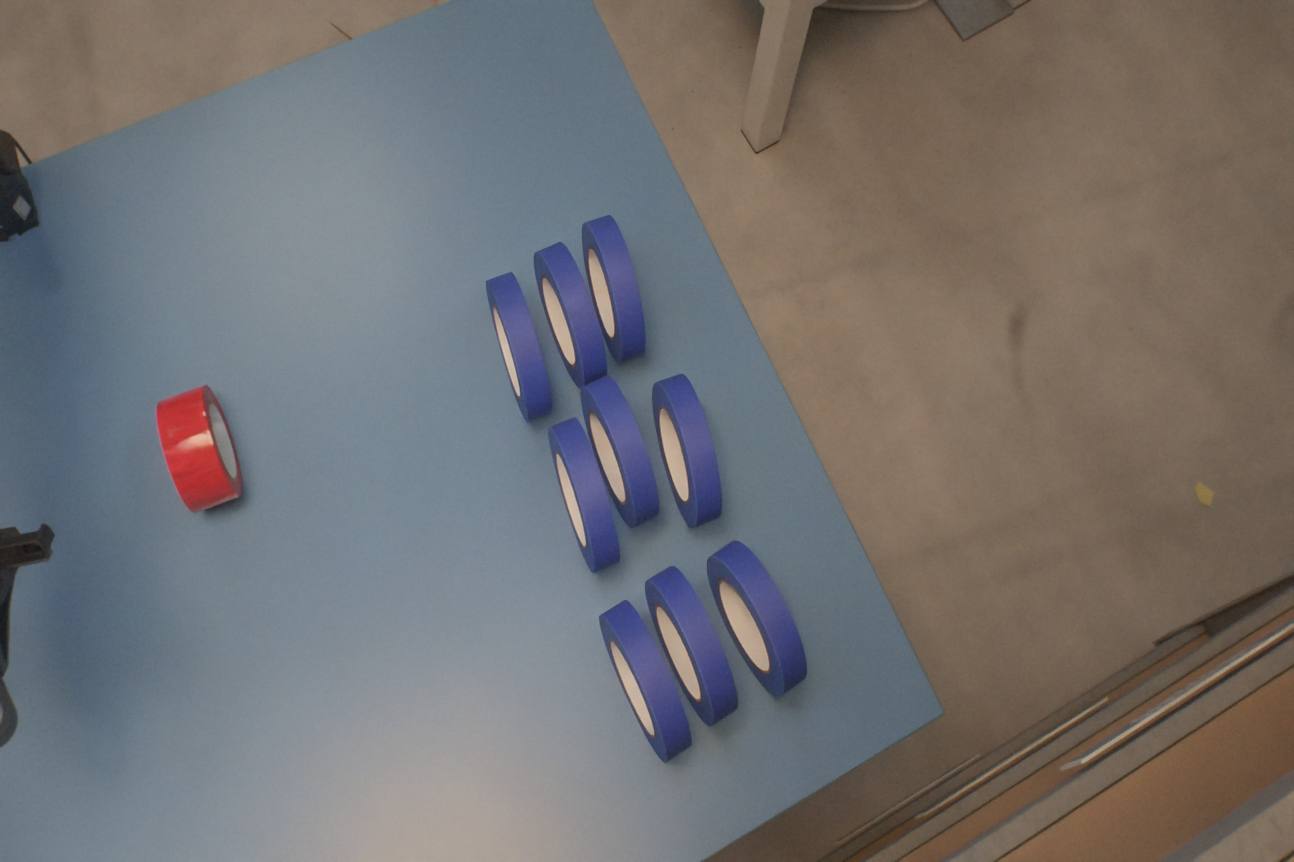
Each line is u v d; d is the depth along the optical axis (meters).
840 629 1.002
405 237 1.112
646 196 1.145
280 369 1.055
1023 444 1.942
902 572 1.849
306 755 0.937
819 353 1.978
